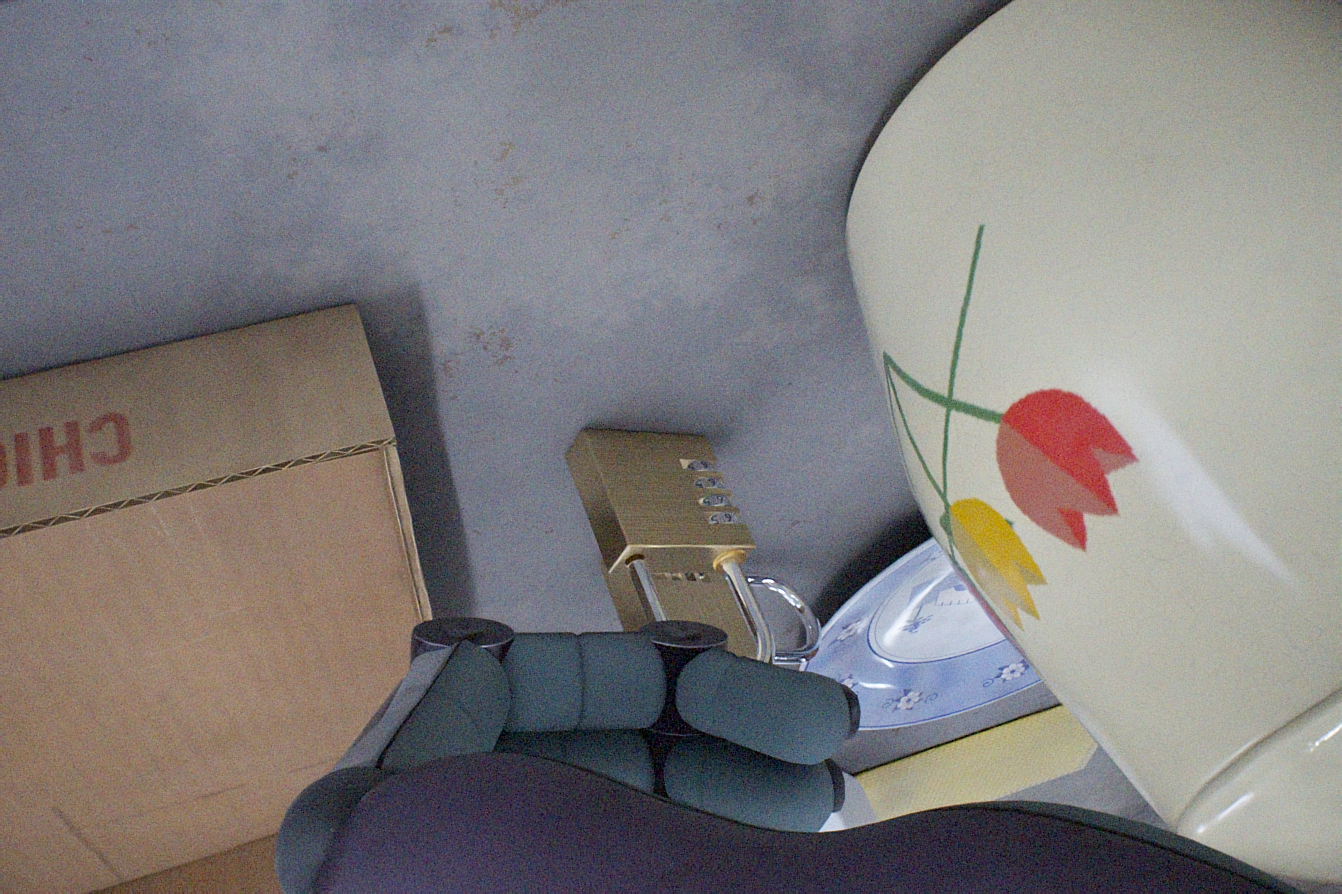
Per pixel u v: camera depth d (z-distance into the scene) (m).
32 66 0.273
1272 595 0.259
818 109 0.356
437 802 0.128
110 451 0.321
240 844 0.587
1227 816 0.279
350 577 0.451
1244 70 0.292
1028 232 0.301
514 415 0.417
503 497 0.450
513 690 0.191
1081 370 0.285
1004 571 0.315
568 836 0.120
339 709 0.521
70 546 0.390
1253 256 0.269
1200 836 0.291
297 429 0.326
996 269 0.306
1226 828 0.283
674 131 0.345
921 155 0.341
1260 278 0.267
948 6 0.343
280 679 0.488
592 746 0.204
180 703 0.478
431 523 0.448
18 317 0.323
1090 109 0.305
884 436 0.502
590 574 0.511
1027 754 0.875
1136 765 0.302
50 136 0.287
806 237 0.396
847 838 0.112
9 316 0.321
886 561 0.587
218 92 0.292
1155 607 0.277
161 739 0.494
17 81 0.275
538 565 0.493
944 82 0.343
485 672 0.182
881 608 0.610
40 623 0.415
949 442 0.320
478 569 0.481
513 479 0.444
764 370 0.442
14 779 0.482
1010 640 0.340
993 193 0.314
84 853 0.545
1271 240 0.269
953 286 0.318
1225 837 0.287
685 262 0.386
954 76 0.341
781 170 0.369
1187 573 0.271
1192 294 0.273
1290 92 0.284
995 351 0.303
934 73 0.347
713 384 0.439
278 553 0.426
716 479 0.447
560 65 0.316
